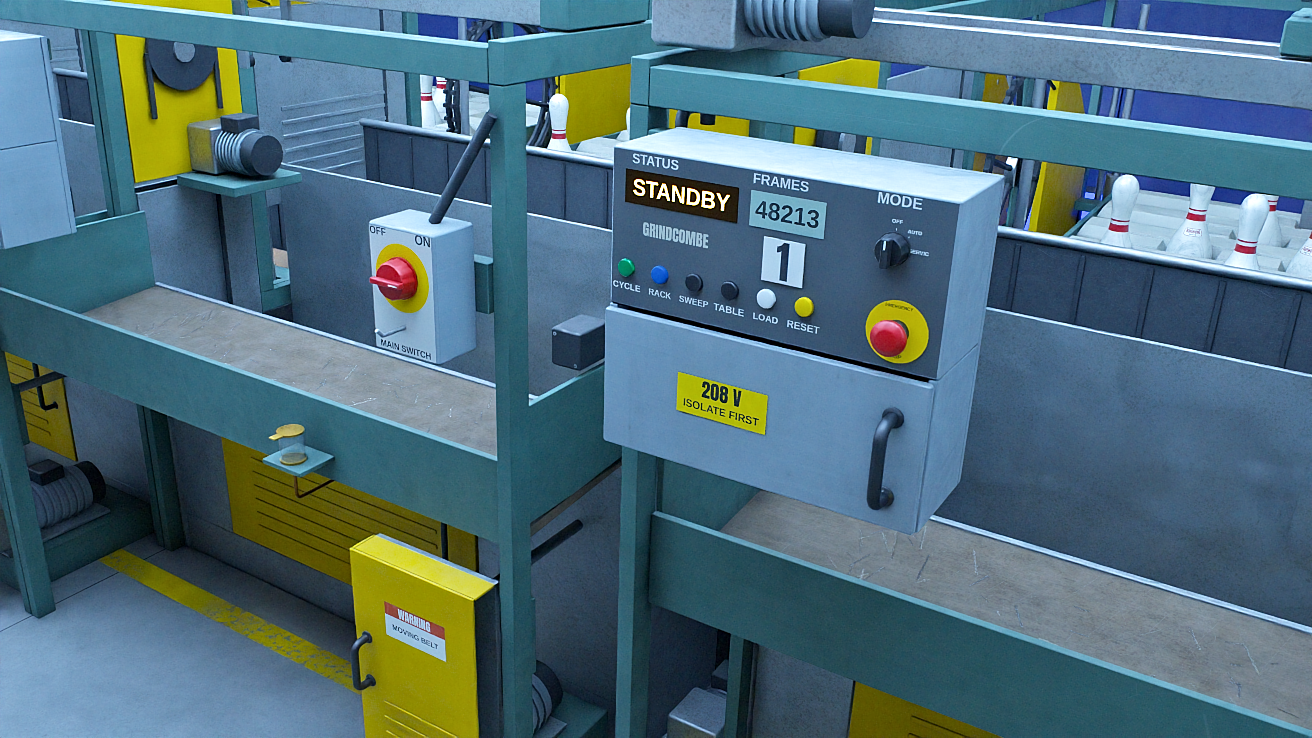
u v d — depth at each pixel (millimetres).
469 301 1704
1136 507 2214
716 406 1353
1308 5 3481
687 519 1820
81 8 2032
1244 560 2134
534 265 2837
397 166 3436
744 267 1291
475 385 2434
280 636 2875
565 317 2836
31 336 2558
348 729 2566
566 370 2888
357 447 2058
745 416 1336
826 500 1312
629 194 1343
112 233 2821
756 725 2319
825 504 1315
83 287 2787
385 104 3538
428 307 1651
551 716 2482
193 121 2958
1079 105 3660
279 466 2058
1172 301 2375
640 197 1336
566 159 3086
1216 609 1735
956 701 1545
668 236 1333
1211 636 1678
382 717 2130
